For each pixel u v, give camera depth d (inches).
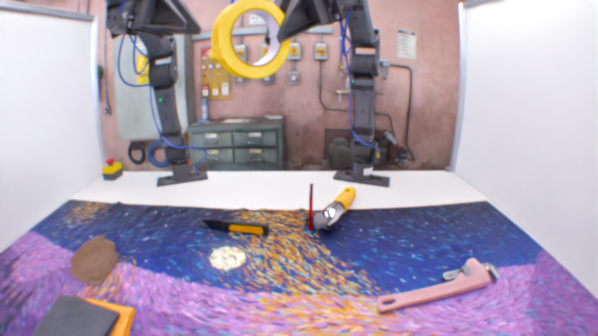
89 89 29.11
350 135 86.71
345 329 12.36
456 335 10.54
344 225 23.06
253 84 82.37
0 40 10.74
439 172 35.89
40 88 18.72
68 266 14.05
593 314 7.21
